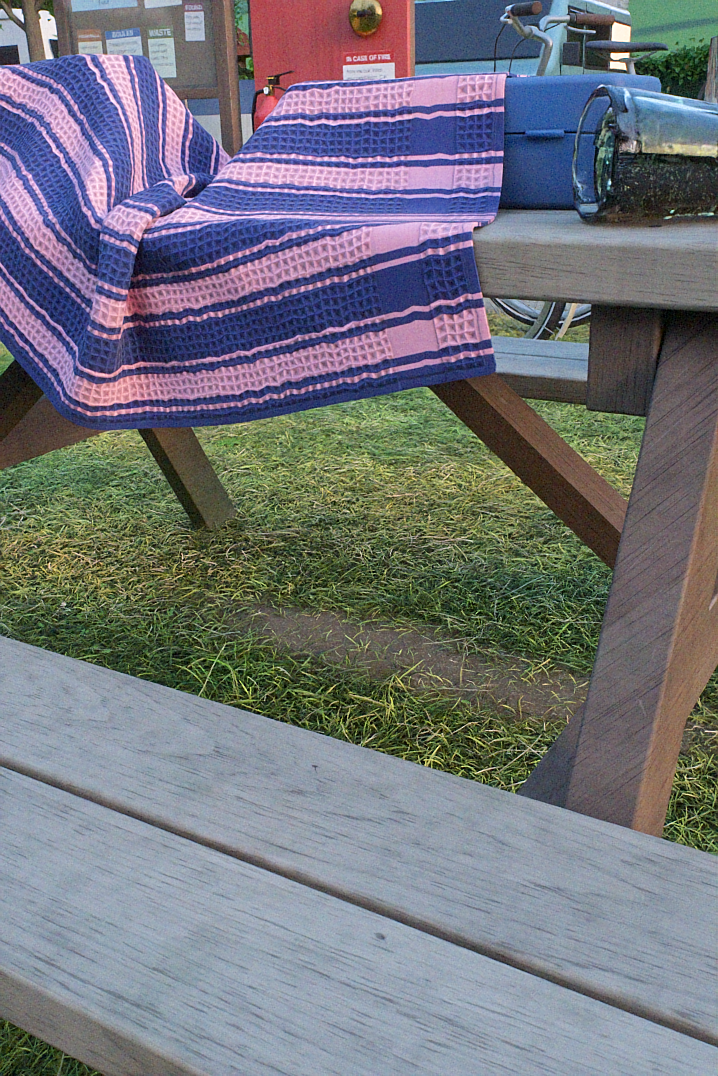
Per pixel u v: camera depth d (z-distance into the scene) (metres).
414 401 3.141
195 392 0.812
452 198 0.770
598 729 0.619
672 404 0.629
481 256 0.657
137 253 0.790
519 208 0.801
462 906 0.530
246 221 0.742
